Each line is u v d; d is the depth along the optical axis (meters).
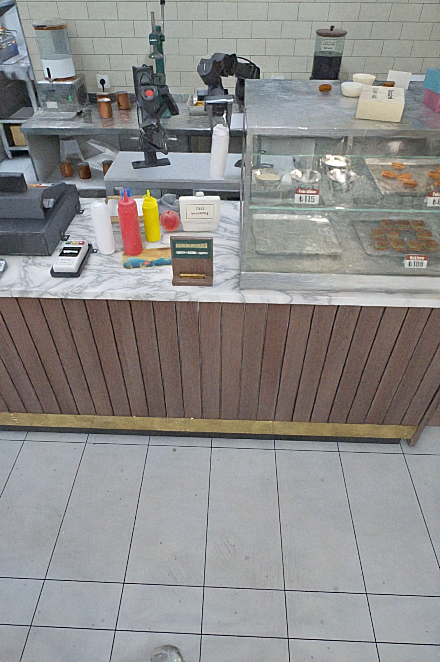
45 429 2.095
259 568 1.654
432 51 2.928
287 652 1.458
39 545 1.717
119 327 1.574
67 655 1.452
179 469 1.964
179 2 2.803
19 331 1.608
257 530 1.761
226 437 2.079
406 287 1.418
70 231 1.739
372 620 1.527
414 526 1.773
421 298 1.414
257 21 2.856
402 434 1.948
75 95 2.894
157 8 2.829
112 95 3.170
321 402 1.820
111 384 1.795
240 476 1.939
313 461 1.995
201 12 2.835
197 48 2.972
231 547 1.712
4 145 4.648
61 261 1.497
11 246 1.571
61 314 1.542
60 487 1.899
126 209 1.478
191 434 2.073
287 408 1.856
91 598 1.578
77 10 2.853
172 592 1.593
